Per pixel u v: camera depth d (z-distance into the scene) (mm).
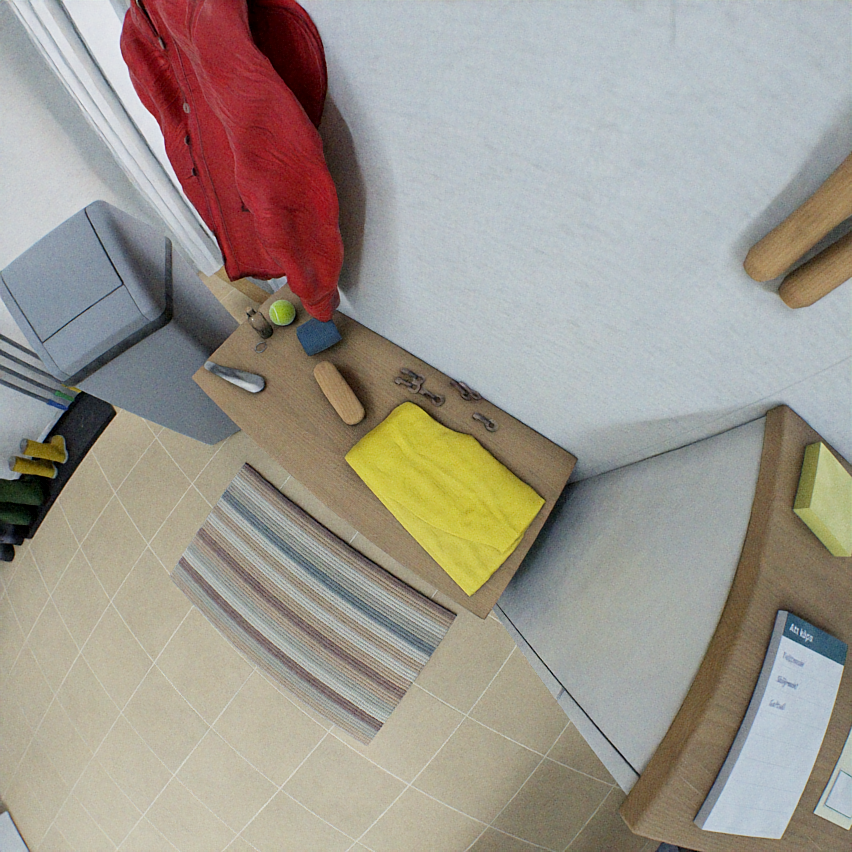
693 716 126
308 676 767
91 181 737
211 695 718
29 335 391
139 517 937
